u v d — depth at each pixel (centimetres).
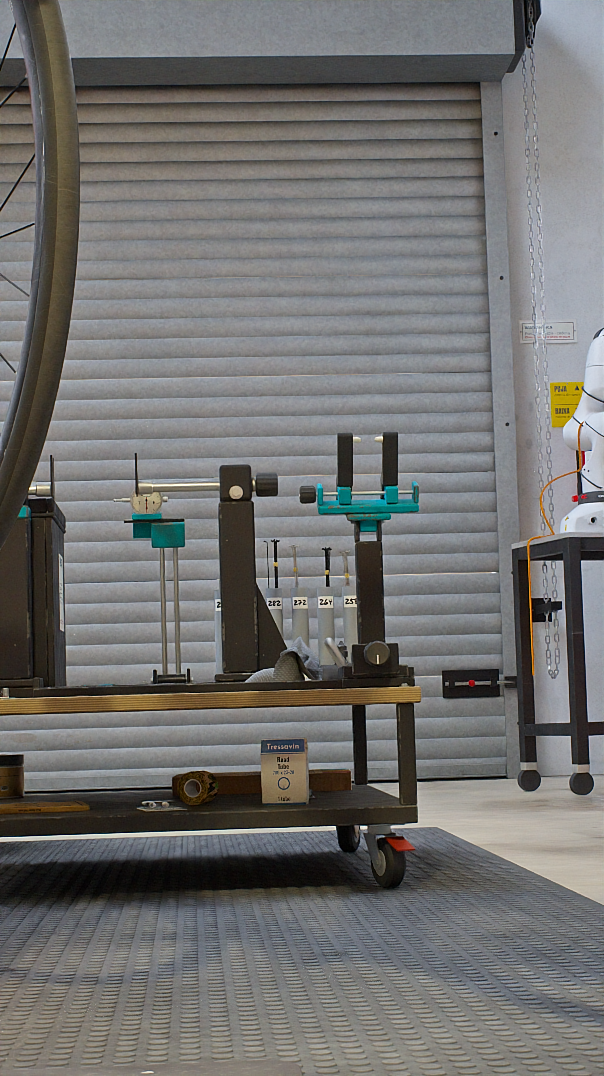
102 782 680.1
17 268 700.2
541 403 711.4
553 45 724.1
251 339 702.5
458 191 713.1
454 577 696.1
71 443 694.0
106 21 673.5
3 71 683.8
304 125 712.6
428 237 711.0
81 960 212.0
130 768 682.4
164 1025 165.5
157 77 695.2
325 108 713.6
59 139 147.8
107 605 687.7
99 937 233.4
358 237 709.6
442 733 689.8
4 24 671.2
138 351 699.2
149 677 686.0
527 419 710.6
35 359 149.3
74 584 687.8
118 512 691.6
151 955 213.9
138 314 700.7
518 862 327.7
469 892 275.3
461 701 691.1
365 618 286.8
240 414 698.9
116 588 688.1
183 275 704.1
